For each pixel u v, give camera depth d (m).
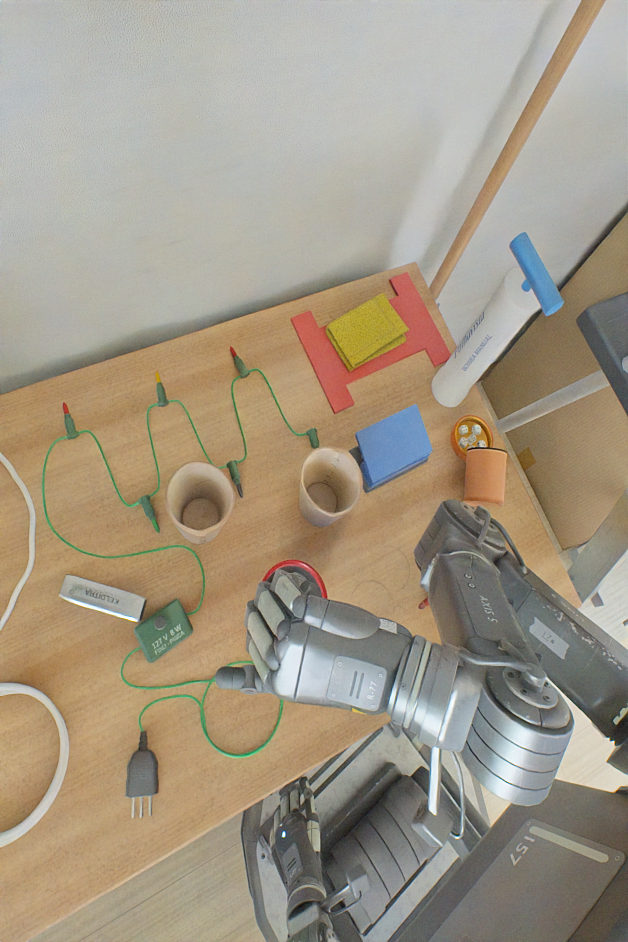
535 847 0.513
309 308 0.815
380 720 0.655
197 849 1.202
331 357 0.789
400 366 0.812
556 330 1.365
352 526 0.723
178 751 0.608
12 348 0.678
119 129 0.500
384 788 1.036
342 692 0.390
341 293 0.833
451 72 0.620
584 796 0.527
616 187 1.042
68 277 0.622
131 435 0.708
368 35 0.533
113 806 0.581
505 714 0.347
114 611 0.620
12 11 0.389
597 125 0.839
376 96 0.601
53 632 0.622
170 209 0.605
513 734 0.344
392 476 0.736
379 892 0.917
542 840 0.514
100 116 0.482
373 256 0.868
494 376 1.637
